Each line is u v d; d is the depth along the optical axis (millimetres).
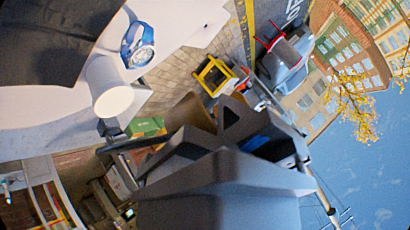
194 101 82
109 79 173
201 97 3164
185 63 1630
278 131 54
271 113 54
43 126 281
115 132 584
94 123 548
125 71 261
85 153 1469
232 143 59
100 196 2229
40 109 132
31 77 82
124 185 1662
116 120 624
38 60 82
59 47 104
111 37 174
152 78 1433
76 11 90
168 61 1384
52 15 64
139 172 90
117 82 175
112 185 1772
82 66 157
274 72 3046
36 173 511
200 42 716
